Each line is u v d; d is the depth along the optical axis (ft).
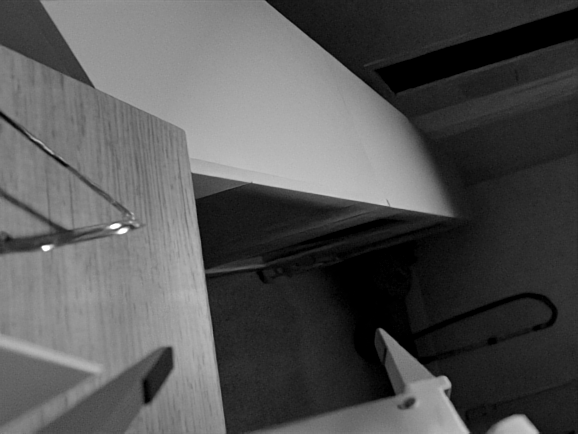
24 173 0.551
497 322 5.607
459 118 4.080
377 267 4.303
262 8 1.362
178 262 0.736
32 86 0.589
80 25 0.734
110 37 0.785
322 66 1.696
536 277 5.669
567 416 5.352
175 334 0.692
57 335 0.536
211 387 0.730
